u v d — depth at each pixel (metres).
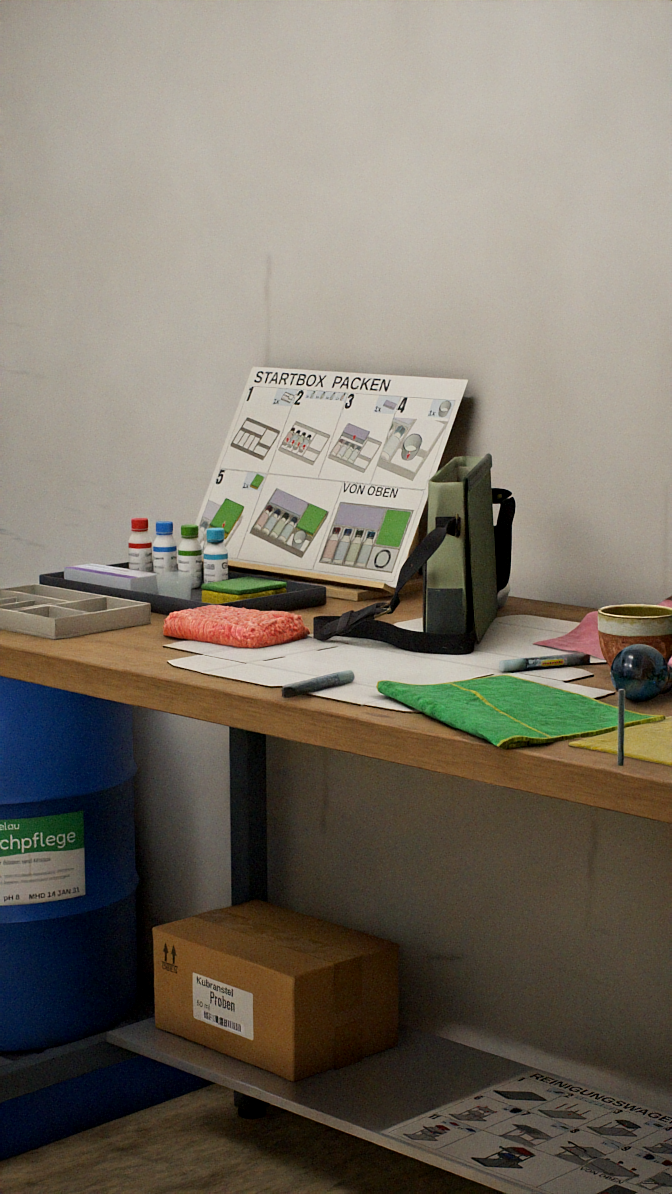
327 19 3.236
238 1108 3.544
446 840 3.268
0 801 3.384
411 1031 3.280
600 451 2.990
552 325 3.020
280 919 3.305
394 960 3.193
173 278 3.528
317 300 3.317
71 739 3.415
